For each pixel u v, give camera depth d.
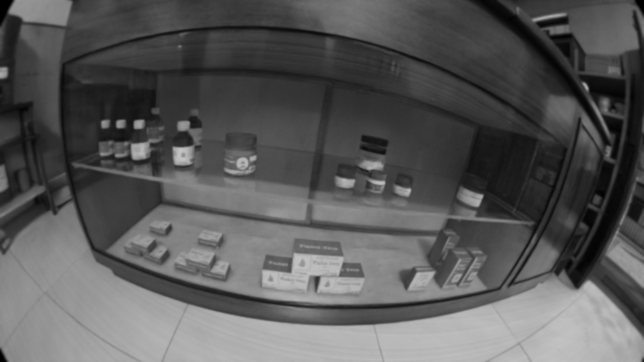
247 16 0.224
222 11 0.215
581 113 0.293
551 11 0.785
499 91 0.281
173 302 0.471
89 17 0.145
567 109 0.291
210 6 0.208
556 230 0.468
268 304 0.440
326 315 0.468
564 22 0.730
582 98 0.266
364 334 0.521
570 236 0.517
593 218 0.729
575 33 0.617
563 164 0.356
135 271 0.394
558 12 0.702
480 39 0.244
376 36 0.249
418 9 0.229
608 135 0.295
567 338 0.323
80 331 0.210
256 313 0.454
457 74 0.272
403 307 0.483
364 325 0.554
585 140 0.330
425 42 0.252
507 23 0.223
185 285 0.416
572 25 0.608
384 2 0.226
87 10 0.134
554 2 0.684
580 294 0.536
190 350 0.357
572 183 0.391
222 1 0.208
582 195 0.426
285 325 0.517
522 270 0.504
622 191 0.443
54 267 0.295
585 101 0.264
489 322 0.536
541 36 0.201
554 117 0.301
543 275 0.576
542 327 0.439
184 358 0.329
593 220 0.727
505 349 0.404
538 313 0.517
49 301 0.190
